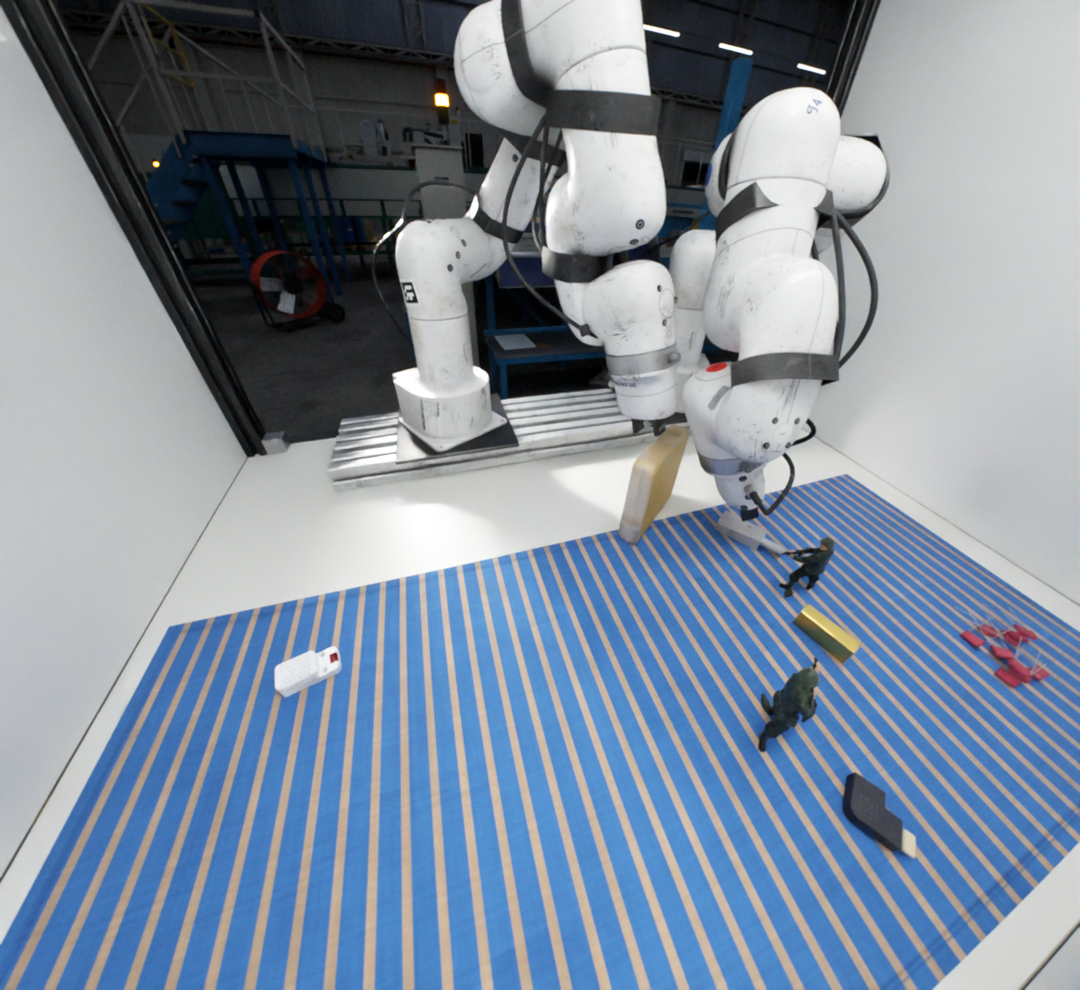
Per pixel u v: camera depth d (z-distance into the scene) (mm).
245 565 403
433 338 471
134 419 363
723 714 303
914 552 462
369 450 530
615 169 289
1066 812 249
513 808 248
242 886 208
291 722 282
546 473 570
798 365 272
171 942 188
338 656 324
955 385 484
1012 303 418
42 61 298
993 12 385
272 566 404
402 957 191
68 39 306
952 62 425
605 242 334
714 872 225
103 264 349
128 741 262
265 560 410
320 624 351
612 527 482
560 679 323
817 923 207
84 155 338
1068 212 365
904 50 465
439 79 1812
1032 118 375
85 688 271
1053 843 236
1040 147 374
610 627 366
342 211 5531
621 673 329
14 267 267
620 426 617
